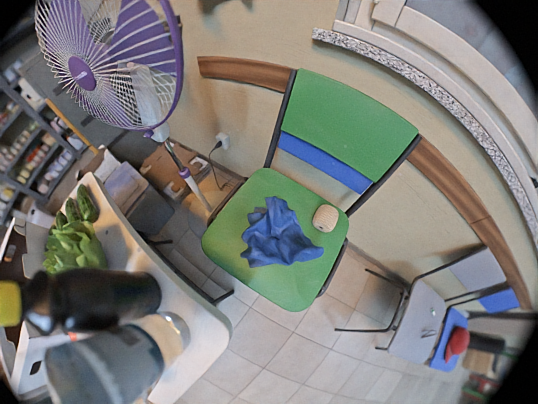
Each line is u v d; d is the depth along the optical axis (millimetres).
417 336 340
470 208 202
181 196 1070
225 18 241
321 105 332
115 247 248
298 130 423
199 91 591
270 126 574
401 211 461
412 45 123
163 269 248
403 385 420
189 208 1058
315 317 793
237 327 775
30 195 795
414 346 321
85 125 550
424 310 389
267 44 285
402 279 785
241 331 764
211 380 602
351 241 899
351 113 301
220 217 497
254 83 420
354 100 274
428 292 422
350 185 461
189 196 1122
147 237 987
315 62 274
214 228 482
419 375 419
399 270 751
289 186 545
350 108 294
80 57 77
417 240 483
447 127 165
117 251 245
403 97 206
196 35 321
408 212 437
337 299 833
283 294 410
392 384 458
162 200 870
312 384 580
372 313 767
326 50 230
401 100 215
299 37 231
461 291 376
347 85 262
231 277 902
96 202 290
